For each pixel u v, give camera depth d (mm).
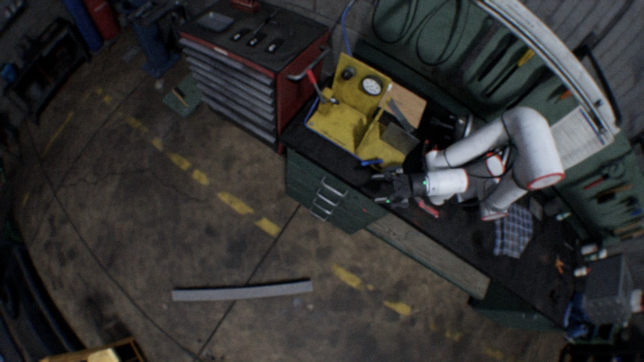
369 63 1232
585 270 856
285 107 1336
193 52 1186
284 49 1080
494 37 706
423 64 1046
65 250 1397
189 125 1948
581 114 616
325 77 1581
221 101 1496
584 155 720
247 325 1490
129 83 2046
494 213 780
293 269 1666
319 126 1038
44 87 1716
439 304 1672
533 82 721
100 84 2011
